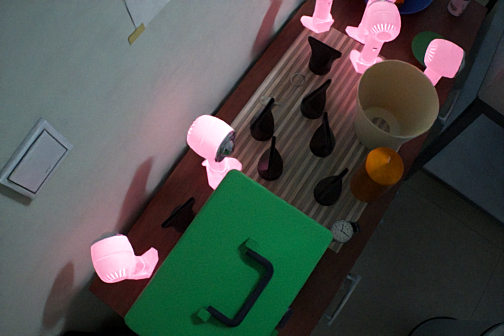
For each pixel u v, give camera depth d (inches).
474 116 44.98
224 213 25.24
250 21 32.10
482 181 61.39
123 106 23.14
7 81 14.21
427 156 59.06
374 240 68.10
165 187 33.47
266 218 25.13
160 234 32.40
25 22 13.36
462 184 61.29
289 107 35.26
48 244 23.76
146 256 31.76
